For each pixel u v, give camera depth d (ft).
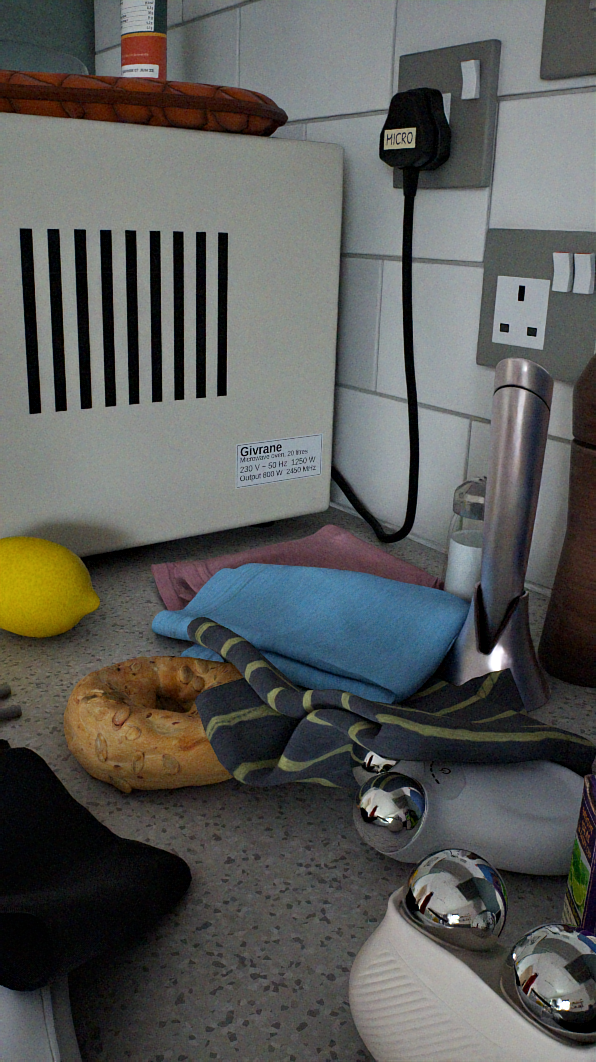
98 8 3.102
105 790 1.184
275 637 1.474
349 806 1.169
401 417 2.172
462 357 1.977
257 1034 0.825
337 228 2.019
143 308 1.797
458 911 0.716
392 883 1.030
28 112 1.660
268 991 0.874
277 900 0.998
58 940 0.737
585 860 0.807
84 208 1.670
